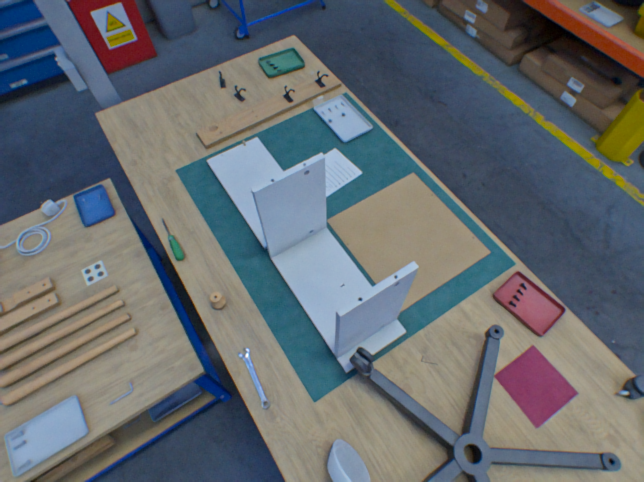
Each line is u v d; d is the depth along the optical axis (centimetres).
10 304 141.7
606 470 90.6
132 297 143.9
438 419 95.8
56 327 138.6
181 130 152.5
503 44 297.5
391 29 322.7
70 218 160.6
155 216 133.3
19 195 243.2
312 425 101.9
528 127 269.1
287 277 120.0
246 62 171.9
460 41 314.7
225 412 182.7
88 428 122.9
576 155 256.8
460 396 105.2
